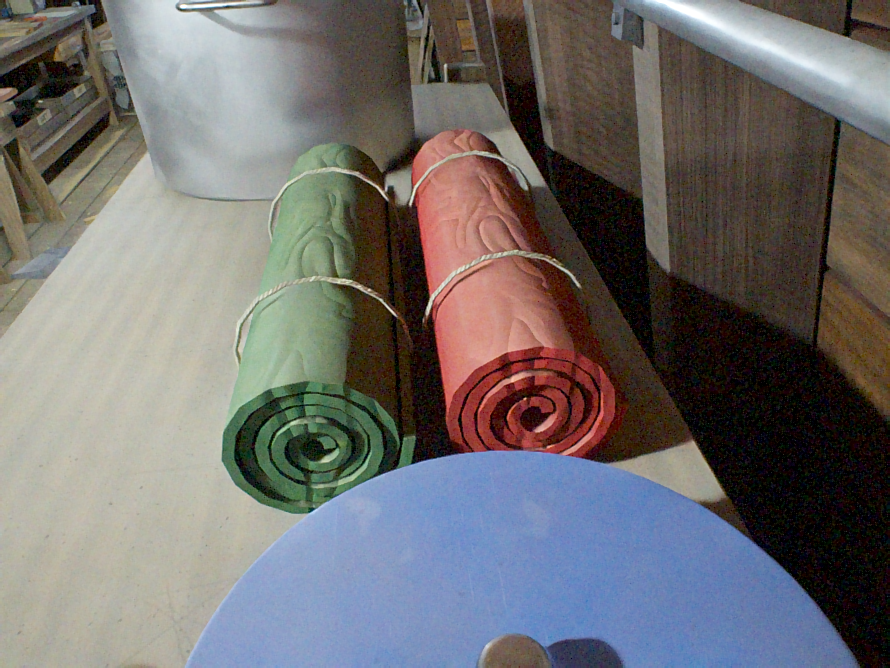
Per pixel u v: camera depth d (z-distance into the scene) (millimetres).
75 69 5512
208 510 370
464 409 344
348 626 210
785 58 221
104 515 371
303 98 669
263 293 412
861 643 659
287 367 324
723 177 500
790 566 790
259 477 347
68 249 3426
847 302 536
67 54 4621
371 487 259
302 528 244
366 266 427
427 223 496
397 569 226
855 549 626
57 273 612
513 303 358
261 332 364
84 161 4686
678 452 385
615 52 834
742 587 214
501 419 351
